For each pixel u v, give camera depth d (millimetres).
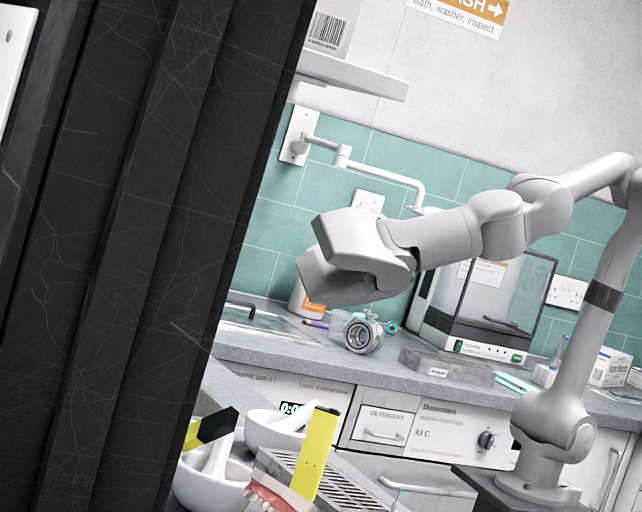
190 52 703
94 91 694
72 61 690
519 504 1608
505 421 2695
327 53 1032
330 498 1522
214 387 1934
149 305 741
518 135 3263
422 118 3115
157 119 703
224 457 1358
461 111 3163
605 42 3326
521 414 1684
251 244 2971
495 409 2674
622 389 3309
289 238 3015
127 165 705
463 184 3210
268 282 3017
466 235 1446
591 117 3363
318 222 1403
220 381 1988
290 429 1631
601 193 3442
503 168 3255
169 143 710
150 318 744
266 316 2715
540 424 1657
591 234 3450
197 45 703
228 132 738
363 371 2467
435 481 2645
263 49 736
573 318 3492
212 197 744
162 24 703
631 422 2852
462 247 1449
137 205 710
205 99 727
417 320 3146
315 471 1321
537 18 3204
